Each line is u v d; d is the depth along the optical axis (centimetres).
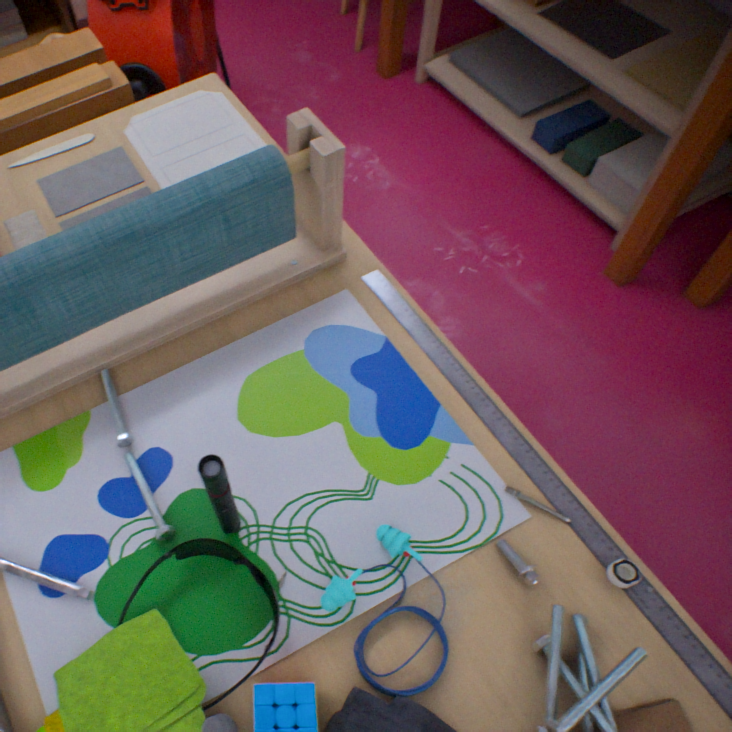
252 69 254.1
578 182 196.6
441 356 77.7
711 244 190.2
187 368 80.1
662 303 181.3
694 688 57.8
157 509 69.6
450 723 58.1
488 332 181.6
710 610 140.0
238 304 83.7
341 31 261.8
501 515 67.2
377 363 78.0
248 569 66.7
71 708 57.5
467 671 60.1
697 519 150.1
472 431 72.5
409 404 74.8
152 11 165.8
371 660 61.4
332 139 73.7
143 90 174.2
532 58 224.5
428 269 195.0
